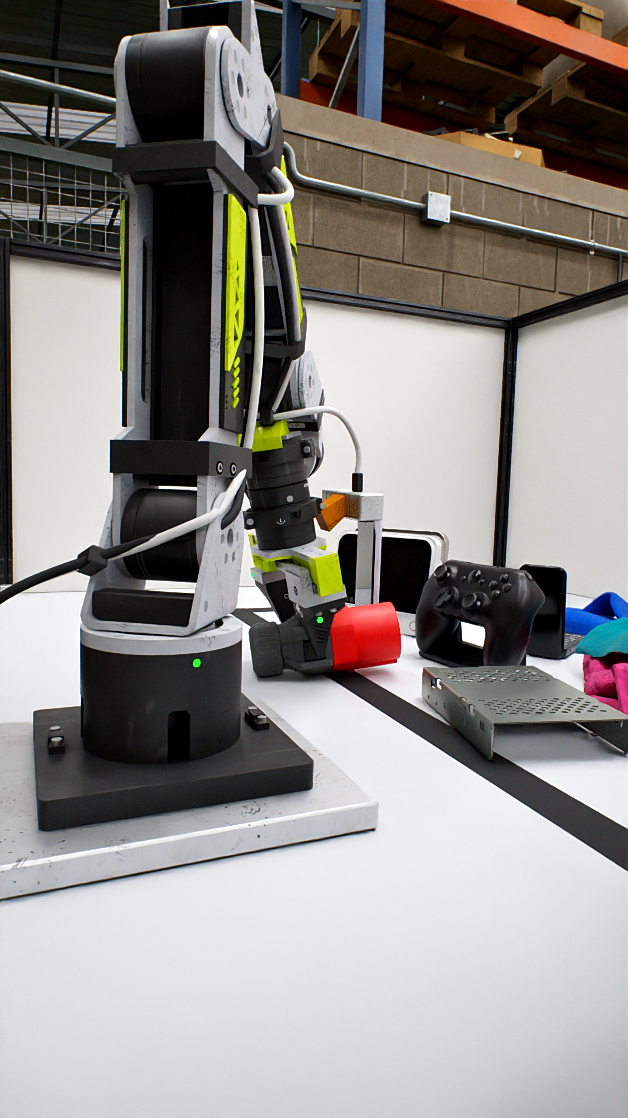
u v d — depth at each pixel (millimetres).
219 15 429
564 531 1321
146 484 430
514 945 275
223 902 297
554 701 514
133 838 319
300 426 648
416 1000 243
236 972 255
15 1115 194
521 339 1430
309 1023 231
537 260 3062
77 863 304
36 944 267
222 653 382
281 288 531
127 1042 221
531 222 3030
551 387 1350
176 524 393
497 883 318
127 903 295
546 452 1365
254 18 427
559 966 263
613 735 500
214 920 285
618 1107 203
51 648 748
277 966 258
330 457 1316
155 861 318
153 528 395
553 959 267
